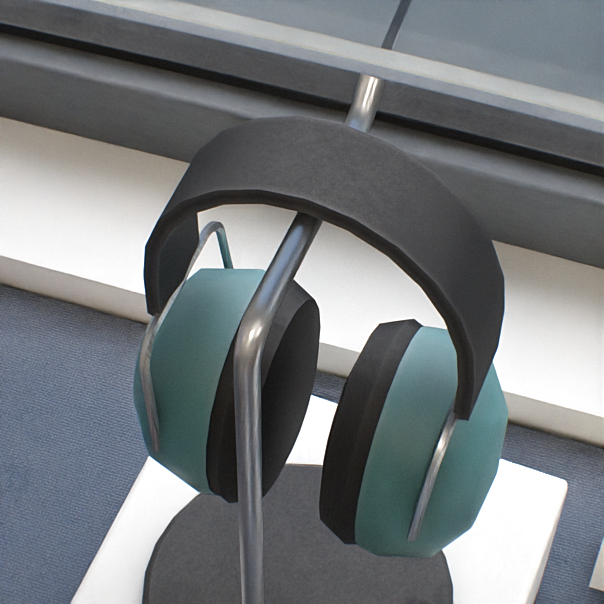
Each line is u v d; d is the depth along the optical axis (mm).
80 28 889
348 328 842
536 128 840
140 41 883
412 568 658
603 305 854
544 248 869
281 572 656
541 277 865
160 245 507
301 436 707
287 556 661
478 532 680
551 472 816
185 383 546
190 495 688
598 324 847
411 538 548
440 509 540
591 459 820
